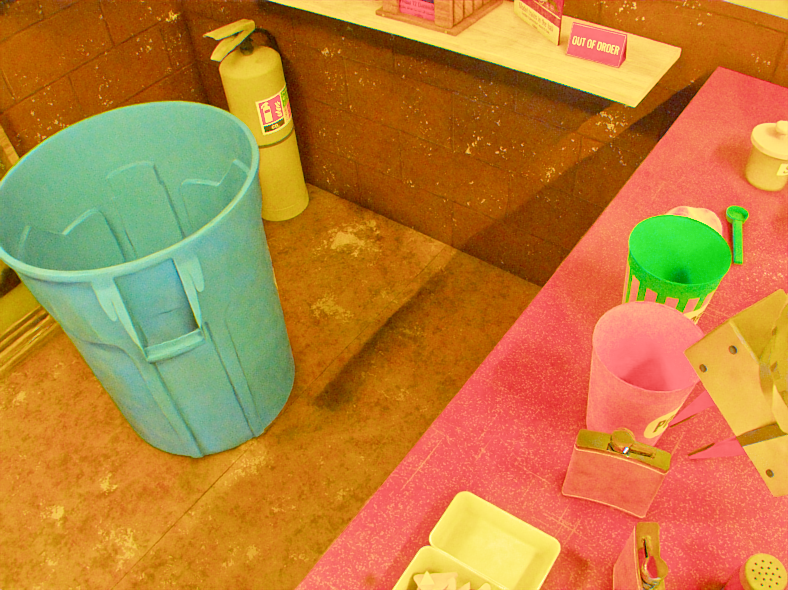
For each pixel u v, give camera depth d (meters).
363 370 2.073
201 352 1.581
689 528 0.746
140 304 1.383
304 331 2.188
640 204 1.106
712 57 1.412
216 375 1.663
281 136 2.304
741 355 0.415
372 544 0.760
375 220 2.516
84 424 2.003
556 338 0.935
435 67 1.914
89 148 1.698
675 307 0.808
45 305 1.433
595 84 1.354
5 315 2.259
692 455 0.556
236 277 1.506
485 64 1.802
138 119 1.701
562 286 0.997
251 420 1.844
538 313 0.966
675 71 1.487
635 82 1.353
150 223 1.916
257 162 1.479
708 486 0.777
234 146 1.673
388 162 2.313
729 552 0.724
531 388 0.884
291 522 1.766
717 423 0.831
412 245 2.417
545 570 0.721
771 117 1.255
